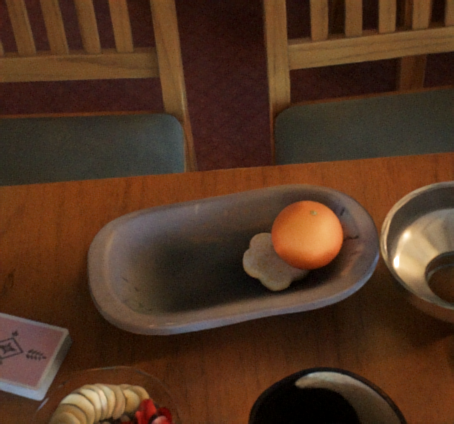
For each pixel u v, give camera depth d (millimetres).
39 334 824
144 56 1418
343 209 849
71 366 819
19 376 797
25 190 961
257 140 2034
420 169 940
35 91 2194
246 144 2029
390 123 1384
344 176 941
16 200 953
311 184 938
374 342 812
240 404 783
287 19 2301
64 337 819
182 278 859
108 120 1448
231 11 2338
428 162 945
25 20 1393
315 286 811
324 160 1346
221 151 2021
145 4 2383
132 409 716
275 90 1443
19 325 831
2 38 2335
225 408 781
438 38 1414
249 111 2096
